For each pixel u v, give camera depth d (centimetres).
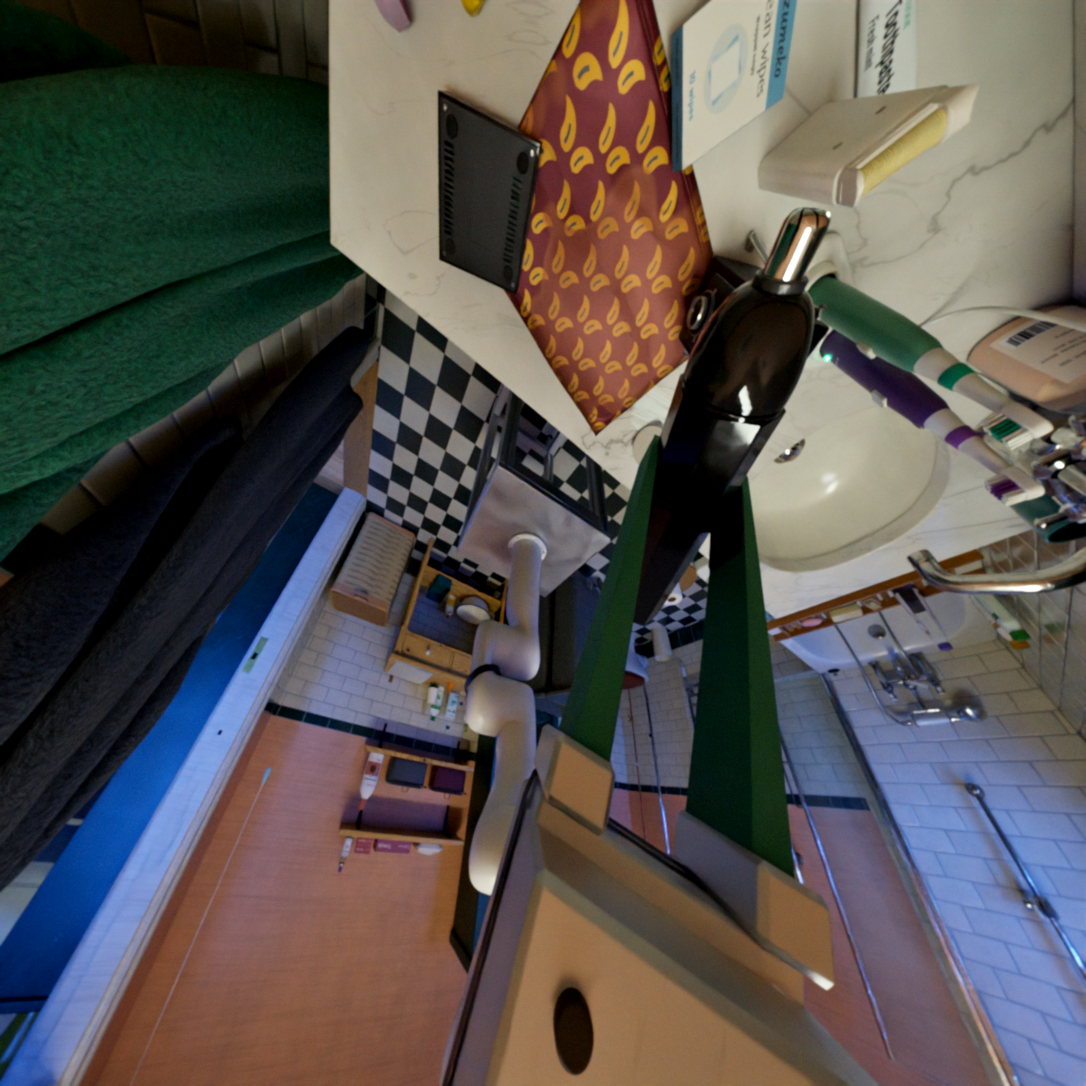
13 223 16.3
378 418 150.7
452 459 164.6
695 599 237.8
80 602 30.7
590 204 28.1
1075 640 68.4
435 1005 142.7
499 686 52.4
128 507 36.2
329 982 126.6
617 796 263.5
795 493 68.4
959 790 121.4
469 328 37.8
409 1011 136.8
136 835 98.2
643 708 287.2
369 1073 121.9
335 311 82.9
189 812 100.1
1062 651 77.7
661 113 23.6
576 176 26.9
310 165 37.4
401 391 138.3
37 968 78.6
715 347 7.3
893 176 24.1
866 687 157.0
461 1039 5.7
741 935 5.3
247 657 128.4
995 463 18.9
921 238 26.4
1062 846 98.8
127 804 99.8
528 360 39.9
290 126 32.9
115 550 33.9
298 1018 117.6
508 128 23.1
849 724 155.2
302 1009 119.2
